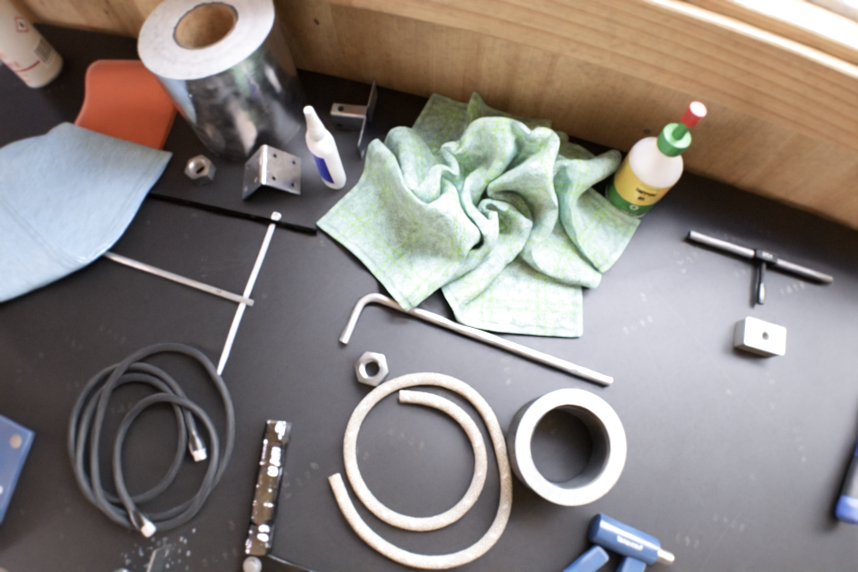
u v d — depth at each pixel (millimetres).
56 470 420
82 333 468
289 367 466
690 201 544
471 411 459
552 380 471
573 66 479
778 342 468
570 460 446
